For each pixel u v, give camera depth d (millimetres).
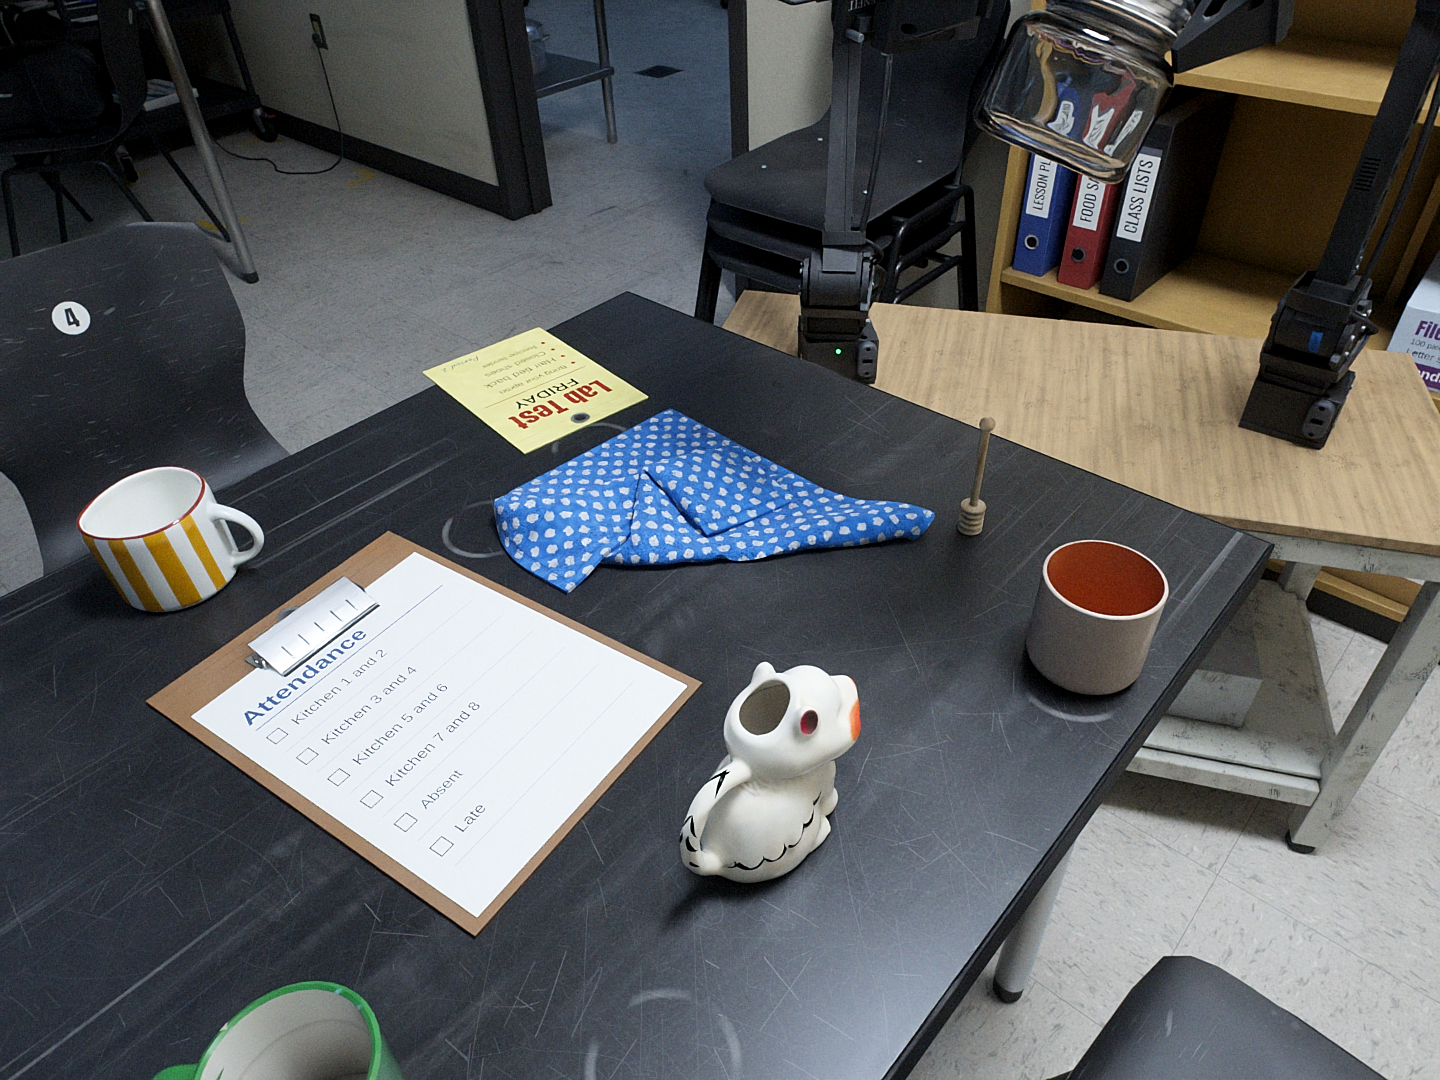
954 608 756
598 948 556
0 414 1224
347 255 3169
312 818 626
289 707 697
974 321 1478
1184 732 1399
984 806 619
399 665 725
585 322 1141
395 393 2493
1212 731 1399
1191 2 543
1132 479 1164
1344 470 1162
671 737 670
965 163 2127
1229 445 1209
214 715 694
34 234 3404
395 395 2485
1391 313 1655
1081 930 1336
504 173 3239
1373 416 1246
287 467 935
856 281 1227
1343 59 1478
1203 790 1500
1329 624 1758
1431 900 1351
